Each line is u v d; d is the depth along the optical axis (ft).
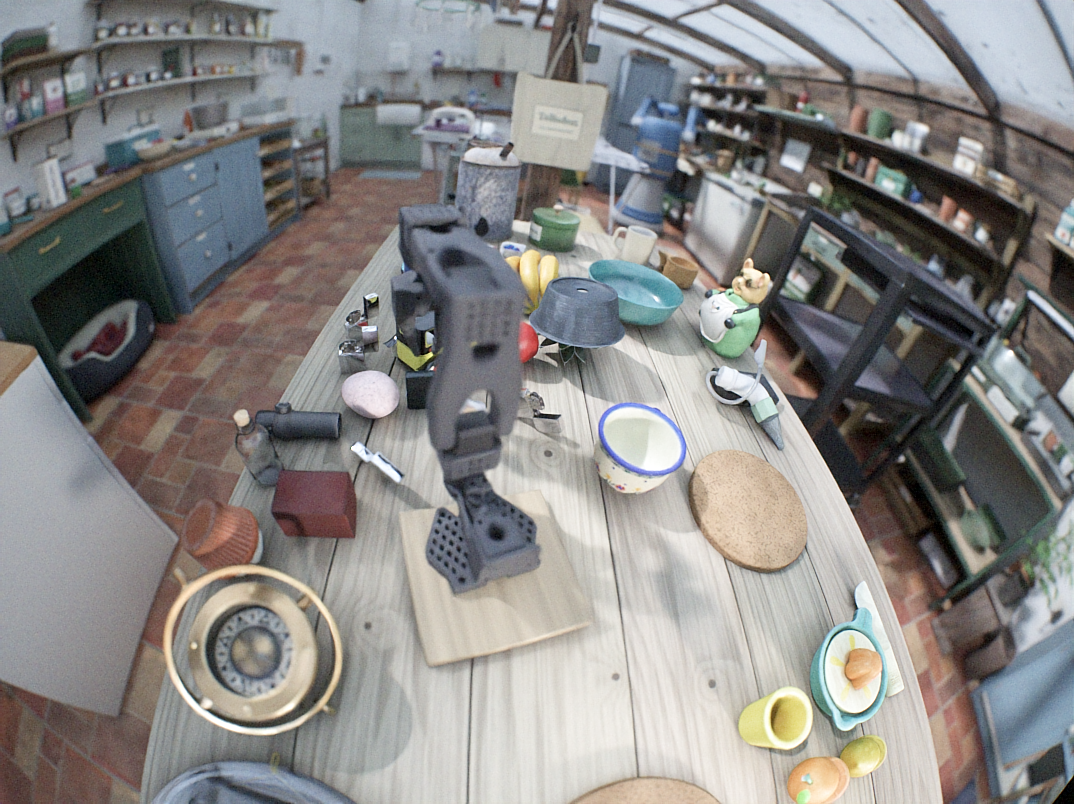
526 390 1.607
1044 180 1.852
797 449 1.780
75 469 1.702
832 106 6.866
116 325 4.722
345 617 0.961
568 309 1.757
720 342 2.301
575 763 0.718
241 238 7.046
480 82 14.606
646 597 1.139
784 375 7.047
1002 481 3.013
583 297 1.793
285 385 4.945
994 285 3.284
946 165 3.918
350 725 0.721
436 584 1.052
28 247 2.136
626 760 0.723
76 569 1.539
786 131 8.978
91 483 1.862
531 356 1.896
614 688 0.898
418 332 1.604
